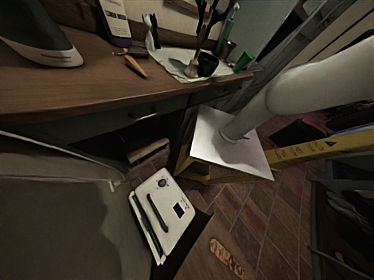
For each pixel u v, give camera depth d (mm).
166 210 430
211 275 390
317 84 163
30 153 261
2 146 229
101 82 266
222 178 654
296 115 2636
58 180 283
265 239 859
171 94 348
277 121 2197
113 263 324
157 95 312
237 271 410
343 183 1186
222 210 894
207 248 424
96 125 302
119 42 410
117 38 399
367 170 1523
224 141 432
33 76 223
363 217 1121
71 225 258
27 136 253
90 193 362
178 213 434
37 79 221
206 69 435
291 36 807
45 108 188
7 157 224
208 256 413
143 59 417
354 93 154
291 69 219
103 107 240
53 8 364
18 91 196
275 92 201
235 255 436
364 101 2757
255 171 378
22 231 193
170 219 416
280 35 837
